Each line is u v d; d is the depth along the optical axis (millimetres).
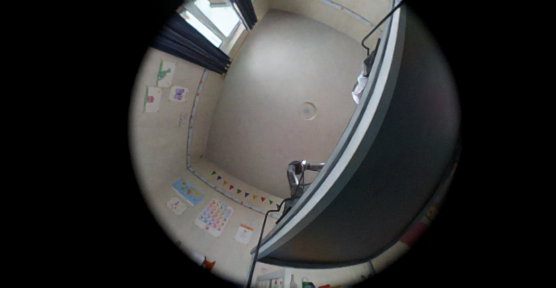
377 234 274
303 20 1530
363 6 792
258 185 2050
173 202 713
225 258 531
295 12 1464
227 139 1896
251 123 1850
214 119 1834
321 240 257
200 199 1081
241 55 1648
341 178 176
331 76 1727
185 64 777
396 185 222
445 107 181
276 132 1875
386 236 290
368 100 185
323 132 1877
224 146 1919
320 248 271
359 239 270
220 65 1364
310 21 1533
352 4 851
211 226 823
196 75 1037
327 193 182
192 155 1507
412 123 192
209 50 937
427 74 167
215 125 1853
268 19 1516
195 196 1063
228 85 1738
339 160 200
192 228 625
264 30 1566
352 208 229
